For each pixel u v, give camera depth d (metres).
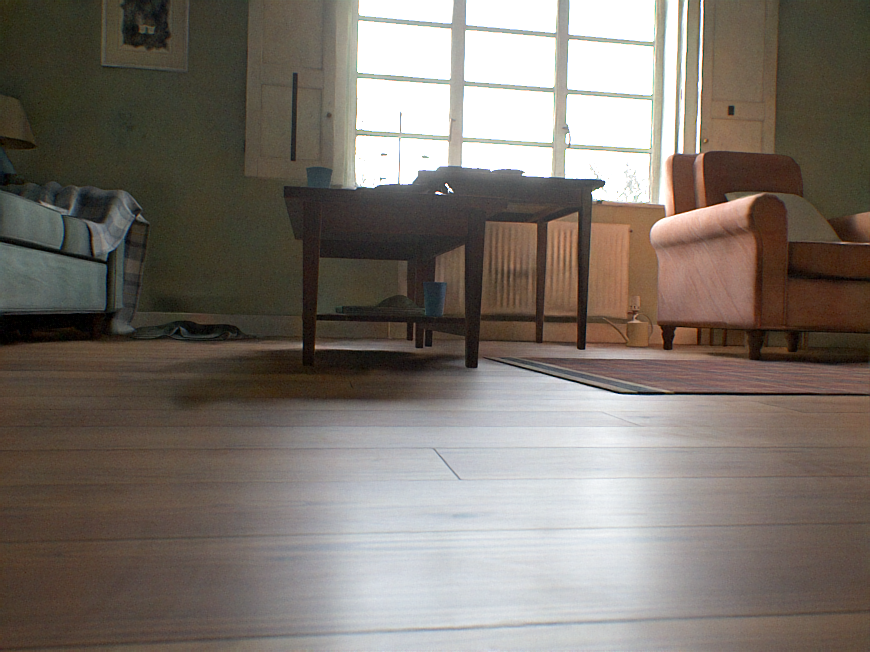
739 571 0.420
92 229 2.574
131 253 3.103
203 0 3.660
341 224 1.844
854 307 2.652
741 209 2.616
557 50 4.131
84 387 1.245
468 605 0.361
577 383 1.556
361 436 0.833
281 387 1.324
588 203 3.102
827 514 0.551
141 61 3.599
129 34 3.590
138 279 3.122
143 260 3.131
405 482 0.615
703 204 3.193
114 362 1.790
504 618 0.346
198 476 0.618
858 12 4.246
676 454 0.775
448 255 3.798
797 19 4.184
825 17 4.212
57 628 0.324
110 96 3.593
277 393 1.230
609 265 3.942
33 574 0.387
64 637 0.316
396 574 0.400
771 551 0.458
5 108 3.219
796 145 4.189
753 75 3.979
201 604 0.354
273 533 0.467
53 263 2.269
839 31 4.227
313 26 3.608
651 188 4.228
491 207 1.855
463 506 0.544
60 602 0.352
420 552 0.438
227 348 2.512
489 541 0.462
